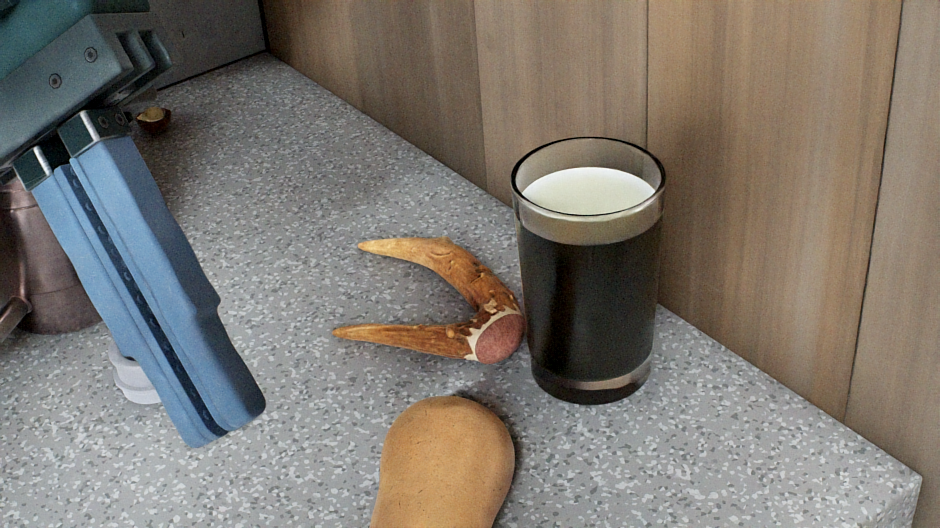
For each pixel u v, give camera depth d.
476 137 0.754
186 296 0.370
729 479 0.553
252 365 0.641
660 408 0.595
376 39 0.808
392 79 0.812
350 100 0.878
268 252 0.726
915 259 0.500
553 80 0.662
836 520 0.527
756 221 0.575
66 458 0.589
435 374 0.626
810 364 0.583
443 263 0.680
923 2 0.444
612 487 0.554
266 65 0.937
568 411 0.597
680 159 0.602
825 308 0.559
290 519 0.549
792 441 0.570
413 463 0.503
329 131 0.843
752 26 0.524
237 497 0.562
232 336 0.662
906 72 0.464
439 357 0.637
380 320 0.666
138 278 0.373
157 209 0.378
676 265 0.640
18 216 0.613
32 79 0.357
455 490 0.492
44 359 0.655
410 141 0.827
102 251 0.375
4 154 0.366
